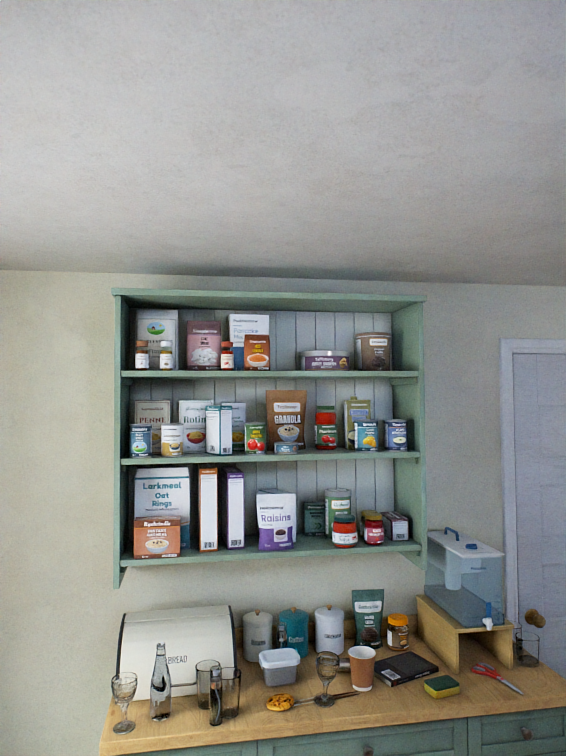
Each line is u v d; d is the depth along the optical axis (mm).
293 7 686
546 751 1794
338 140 1042
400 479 2204
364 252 1850
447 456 2326
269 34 737
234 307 2131
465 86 863
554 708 1804
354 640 2179
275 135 1020
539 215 1483
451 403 2338
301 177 1216
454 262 1997
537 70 822
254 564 2176
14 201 1352
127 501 2057
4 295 2065
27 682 2025
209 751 1622
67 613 2057
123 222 1518
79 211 1427
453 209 1431
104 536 2089
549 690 1800
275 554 1915
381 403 2274
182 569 2131
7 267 2027
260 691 1805
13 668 2019
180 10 690
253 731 1610
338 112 940
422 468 2010
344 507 2067
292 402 2122
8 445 2046
